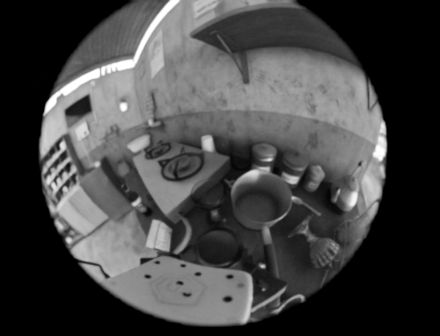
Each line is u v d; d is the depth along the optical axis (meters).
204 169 0.340
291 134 0.303
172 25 0.241
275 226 0.191
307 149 0.276
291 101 0.246
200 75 0.415
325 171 0.235
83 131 0.538
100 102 0.687
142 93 1.014
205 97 0.475
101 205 0.608
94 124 0.708
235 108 0.409
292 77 0.195
